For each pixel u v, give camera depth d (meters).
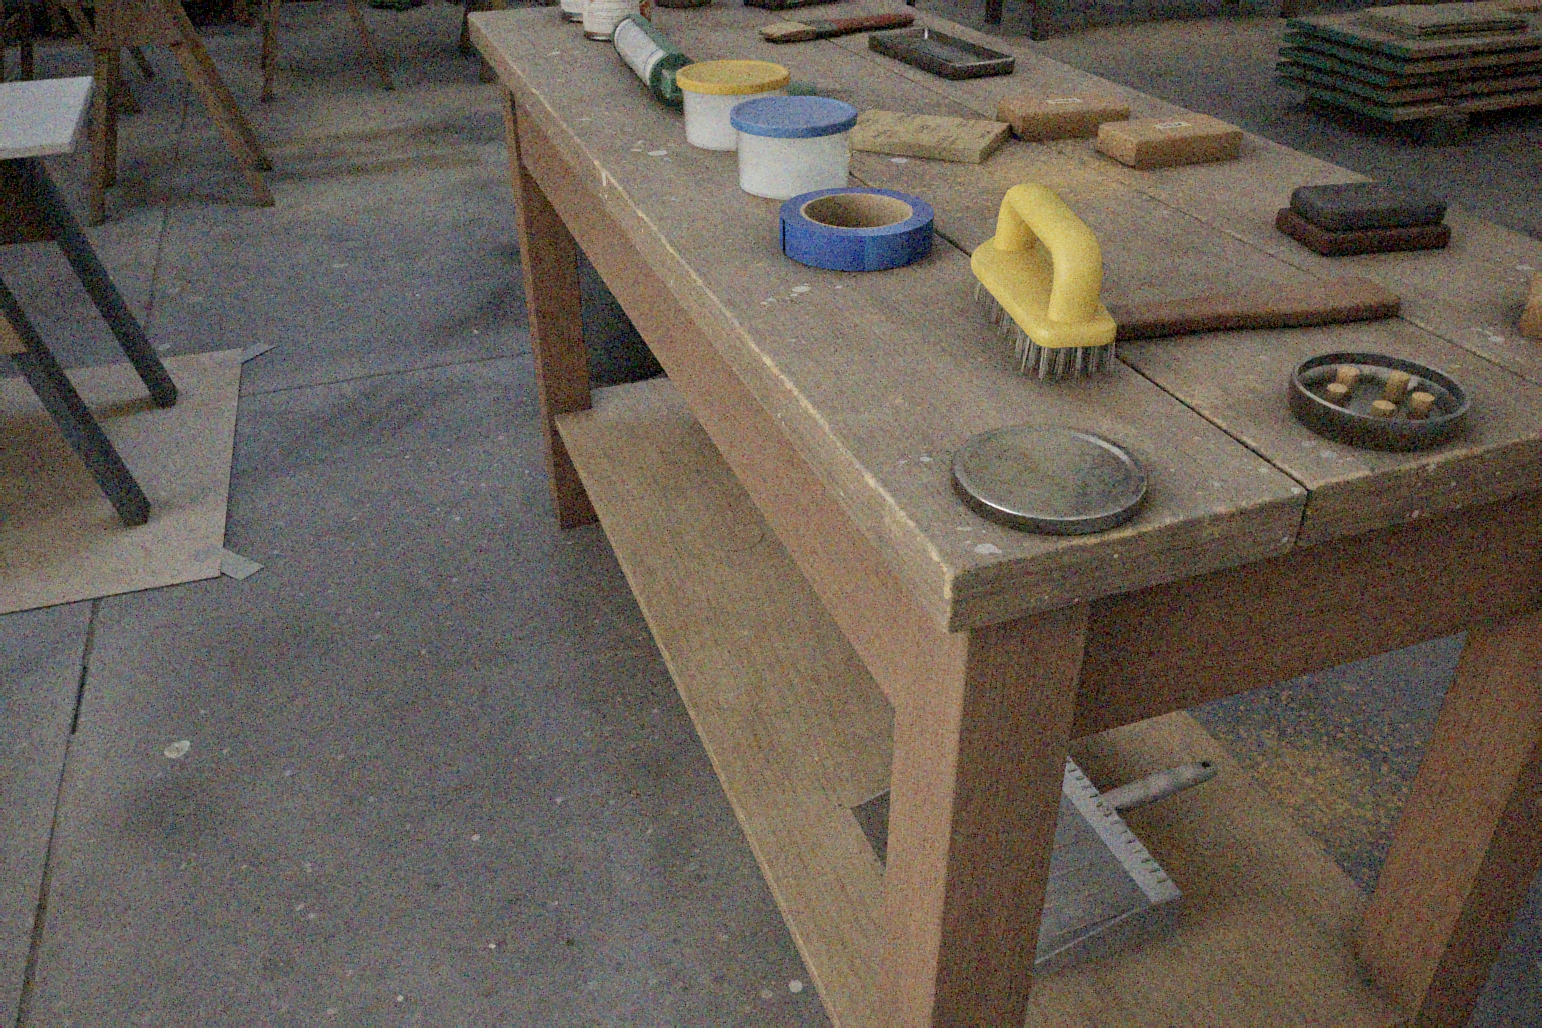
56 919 1.404
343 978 1.332
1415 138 4.145
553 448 2.016
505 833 1.509
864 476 0.620
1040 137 1.136
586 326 2.524
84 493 2.210
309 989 1.321
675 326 1.087
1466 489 0.645
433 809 1.545
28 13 4.839
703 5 1.765
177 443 2.368
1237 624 0.721
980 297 0.803
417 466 2.292
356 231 3.431
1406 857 0.998
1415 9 4.144
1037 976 1.065
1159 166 1.058
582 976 1.332
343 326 2.859
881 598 0.734
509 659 1.800
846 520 0.765
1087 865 1.167
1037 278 0.741
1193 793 1.253
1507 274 0.838
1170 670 0.721
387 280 3.108
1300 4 6.324
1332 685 1.733
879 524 0.612
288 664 1.795
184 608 1.915
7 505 2.176
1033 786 0.690
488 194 3.710
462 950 1.362
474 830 1.514
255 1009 1.300
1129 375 0.711
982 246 0.790
